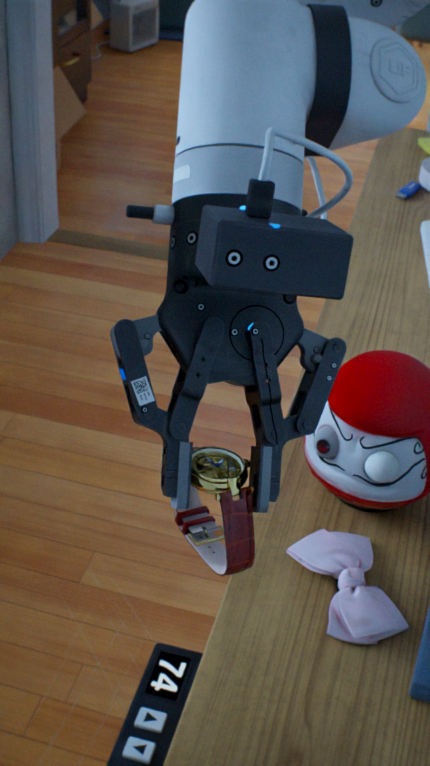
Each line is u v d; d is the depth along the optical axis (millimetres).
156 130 3349
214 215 439
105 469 1905
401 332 1010
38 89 2371
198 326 520
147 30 4175
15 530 1756
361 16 658
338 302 1052
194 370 512
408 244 1173
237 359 524
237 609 698
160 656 692
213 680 646
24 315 2341
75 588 1652
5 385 2109
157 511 1817
